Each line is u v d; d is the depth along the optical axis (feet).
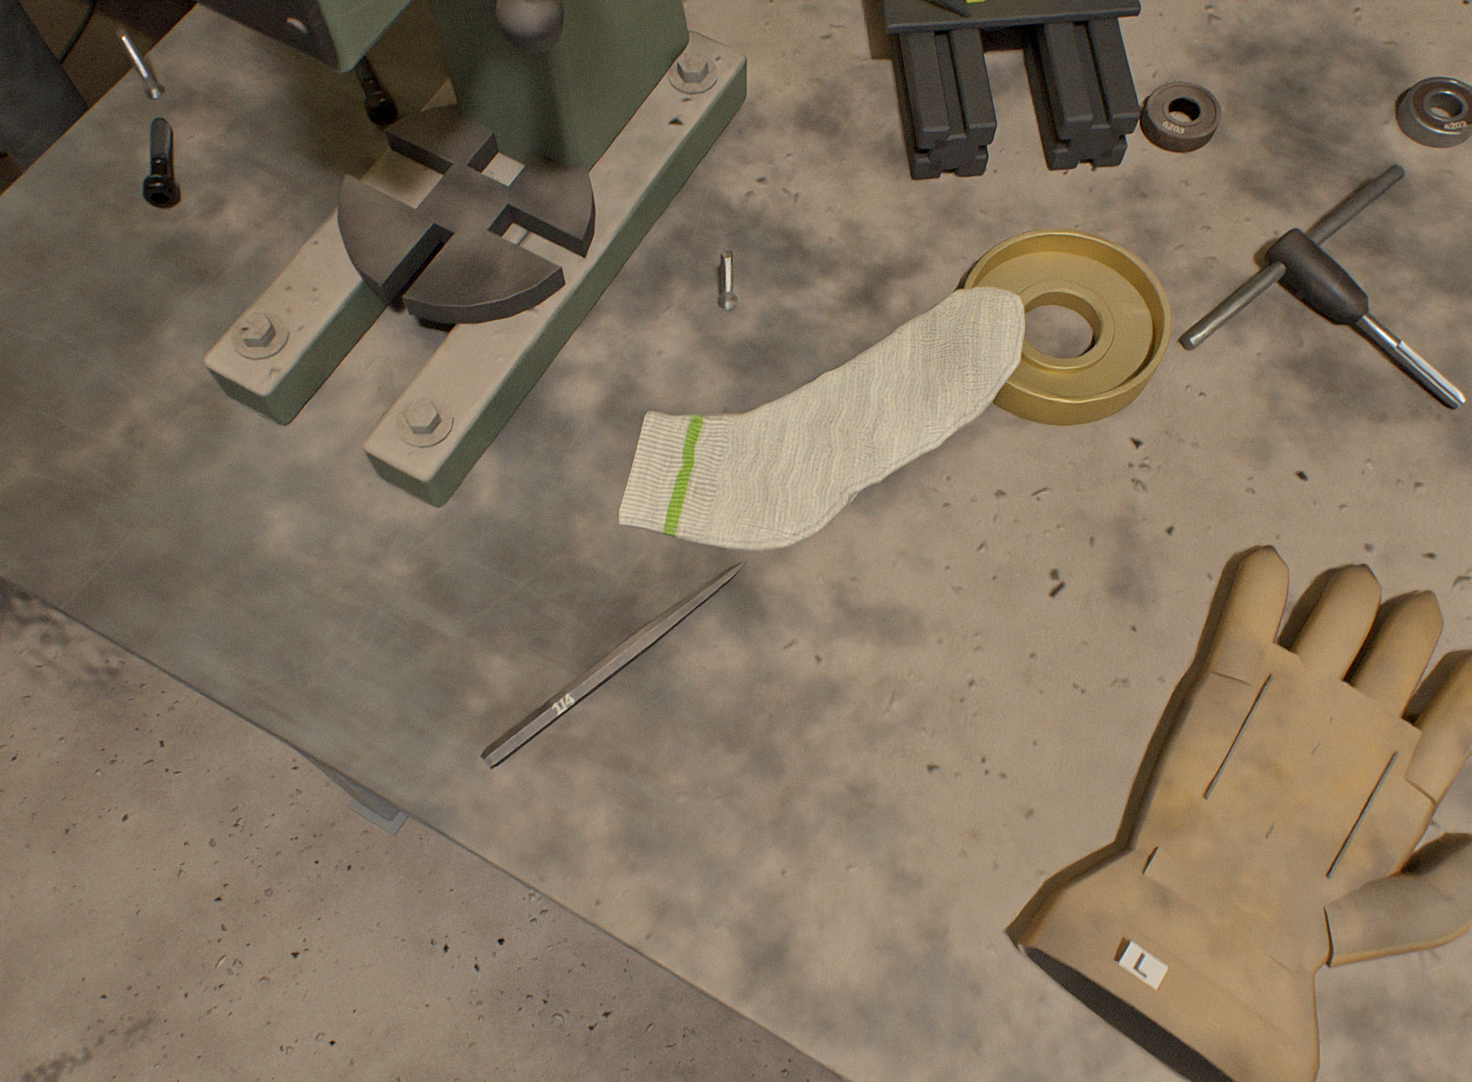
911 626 1.984
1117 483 2.088
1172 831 1.788
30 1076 4.453
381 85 2.407
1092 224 2.296
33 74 4.060
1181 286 2.244
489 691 1.935
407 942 4.627
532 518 2.052
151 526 2.039
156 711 4.963
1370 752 1.832
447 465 1.988
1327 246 2.280
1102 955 1.695
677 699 1.932
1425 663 1.908
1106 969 1.683
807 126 2.381
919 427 2.095
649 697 1.933
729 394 2.148
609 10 1.980
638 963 4.604
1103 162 2.331
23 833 4.777
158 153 2.290
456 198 2.099
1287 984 1.713
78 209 2.283
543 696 1.932
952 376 2.092
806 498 2.041
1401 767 1.829
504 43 1.939
